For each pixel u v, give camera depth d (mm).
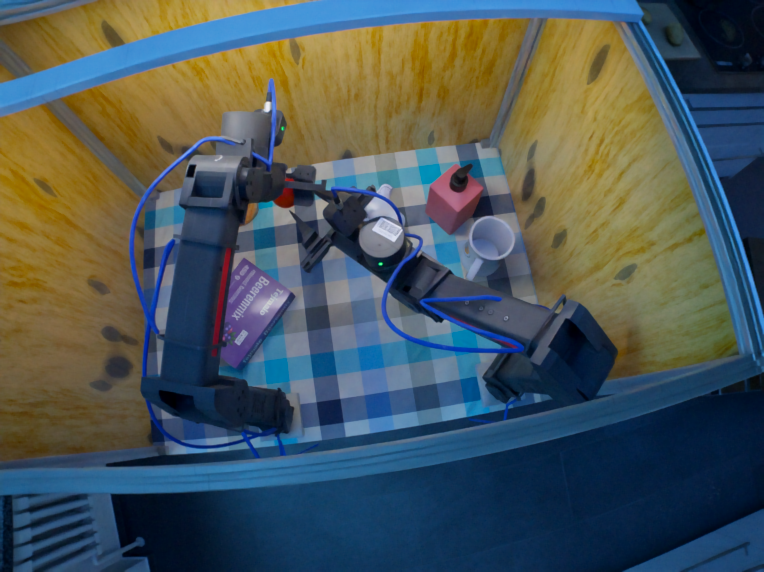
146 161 868
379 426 867
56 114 630
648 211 500
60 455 539
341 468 304
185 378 426
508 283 948
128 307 855
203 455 1659
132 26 537
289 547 1569
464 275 952
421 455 310
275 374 891
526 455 1678
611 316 632
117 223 848
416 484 1647
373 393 884
